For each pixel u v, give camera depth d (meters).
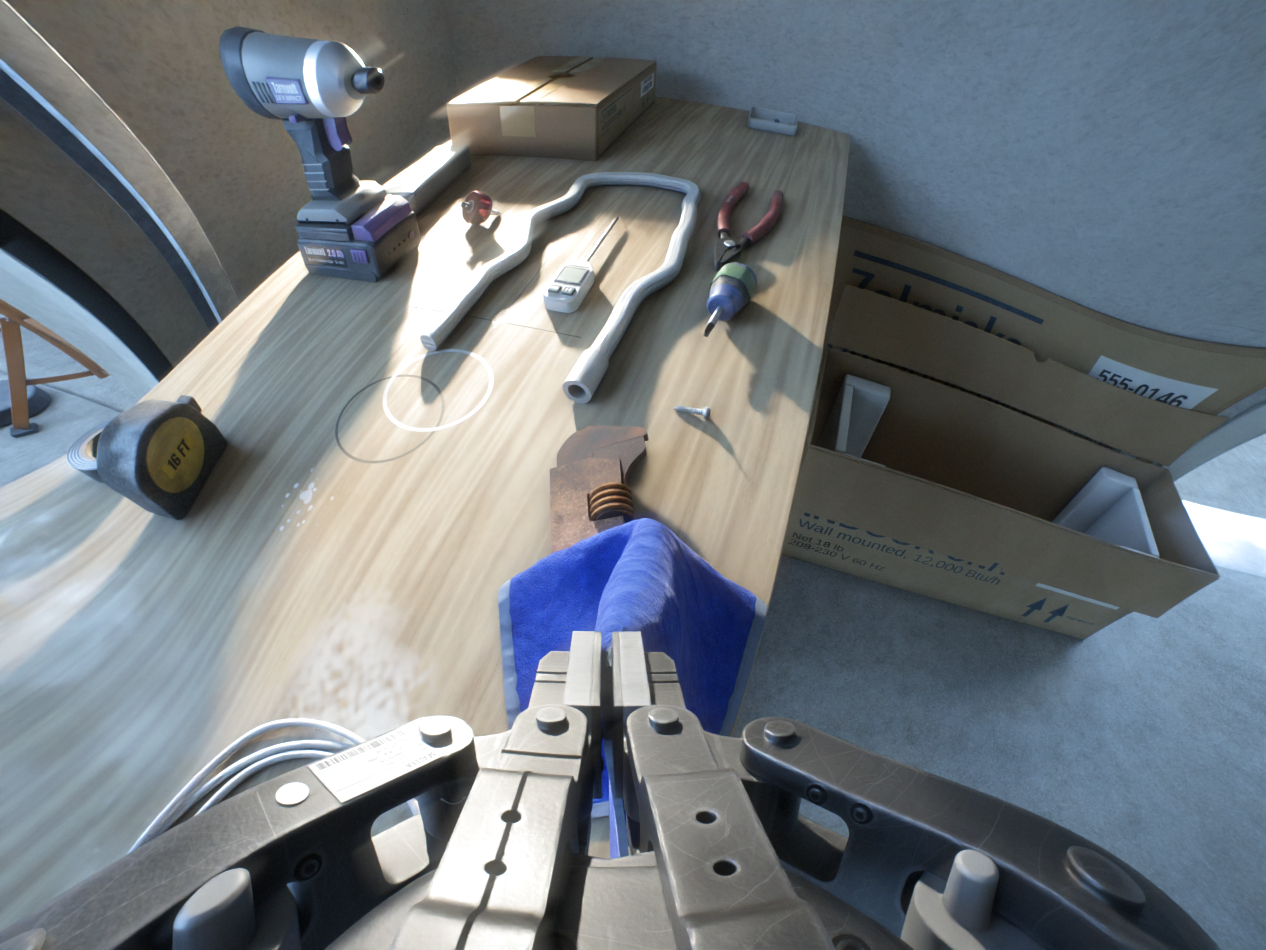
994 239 0.858
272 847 0.050
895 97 0.739
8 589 0.278
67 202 0.461
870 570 1.140
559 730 0.085
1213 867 0.815
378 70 0.334
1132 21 0.594
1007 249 0.860
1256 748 0.932
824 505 0.983
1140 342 0.844
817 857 0.075
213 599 0.282
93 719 0.235
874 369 1.075
